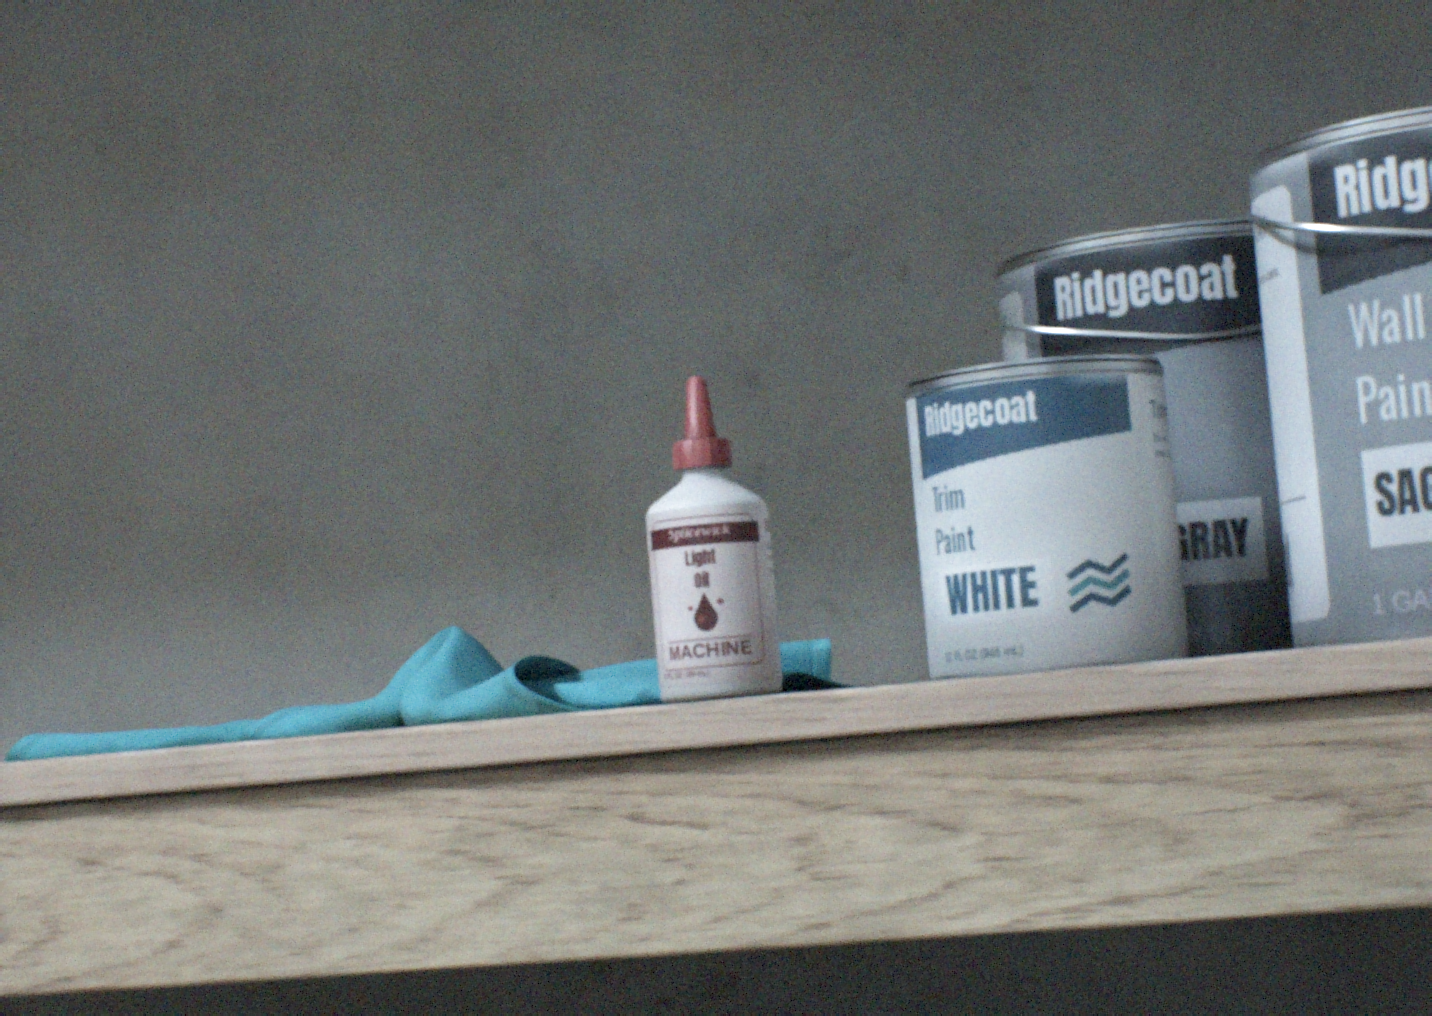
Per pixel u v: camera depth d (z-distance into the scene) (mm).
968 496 1247
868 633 1693
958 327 1687
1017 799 1064
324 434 1793
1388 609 1168
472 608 1761
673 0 1744
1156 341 1389
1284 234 1210
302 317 1801
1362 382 1176
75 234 1847
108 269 1839
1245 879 1040
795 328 1714
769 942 1087
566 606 1745
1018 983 1659
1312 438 1199
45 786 1163
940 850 1071
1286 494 1225
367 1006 1767
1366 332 1175
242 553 1805
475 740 1114
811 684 1162
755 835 1090
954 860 1069
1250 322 1388
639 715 1097
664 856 1100
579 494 1746
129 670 1822
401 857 1129
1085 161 1671
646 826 1102
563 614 1745
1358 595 1179
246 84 1819
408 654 1771
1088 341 1404
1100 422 1241
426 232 1781
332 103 1803
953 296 1689
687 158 1737
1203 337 1382
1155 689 1044
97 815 1165
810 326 1711
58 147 1853
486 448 1764
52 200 1853
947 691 1065
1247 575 1377
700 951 1094
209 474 1813
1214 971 1629
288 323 1804
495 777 1120
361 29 1800
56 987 1167
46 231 1853
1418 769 1025
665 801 1100
